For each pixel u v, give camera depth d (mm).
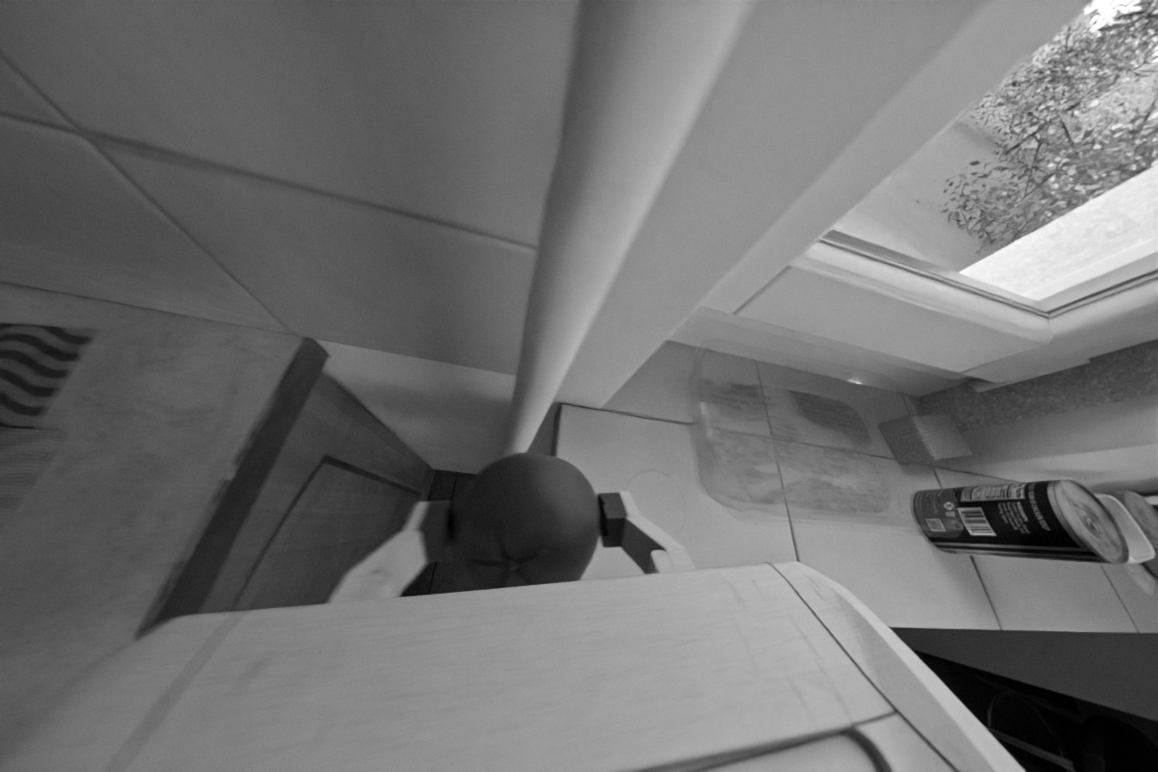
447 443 590
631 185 64
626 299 184
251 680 64
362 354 280
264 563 275
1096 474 414
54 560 164
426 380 321
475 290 177
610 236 76
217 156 118
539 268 95
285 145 113
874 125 169
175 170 125
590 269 85
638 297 181
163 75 96
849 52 84
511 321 201
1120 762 685
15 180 135
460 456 703
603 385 295
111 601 163
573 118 58
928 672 69
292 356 239
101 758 53
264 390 224
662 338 217
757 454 367
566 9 77
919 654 1135
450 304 190
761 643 76
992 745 57
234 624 74
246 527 244
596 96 52
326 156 115
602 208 68
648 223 138
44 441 182
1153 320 274
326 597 394
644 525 120
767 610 84
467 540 114
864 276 268
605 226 73
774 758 60
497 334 216
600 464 322
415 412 427
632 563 289
